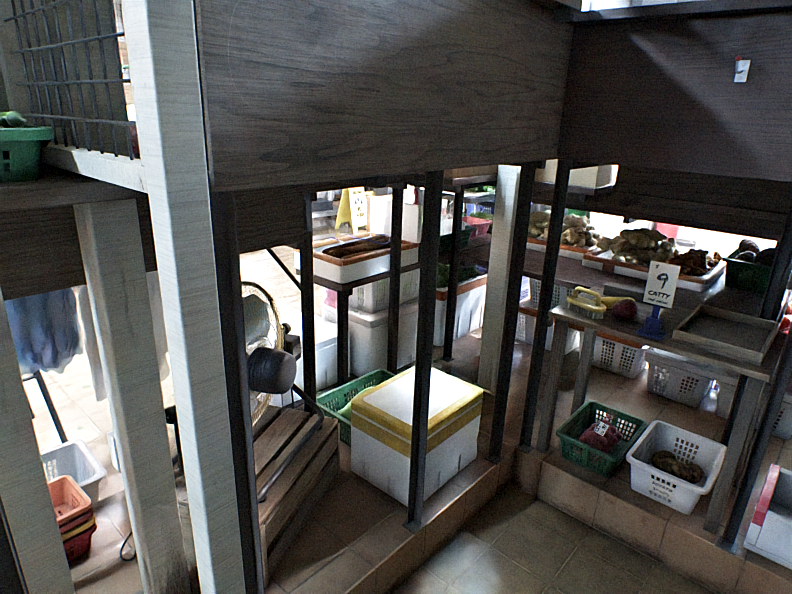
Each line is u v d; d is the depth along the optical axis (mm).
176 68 421
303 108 789
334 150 855
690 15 1145
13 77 713
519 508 1741
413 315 2311
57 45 579
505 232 1932
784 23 1058
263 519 1199
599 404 1914
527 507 1746
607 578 1485
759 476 1703
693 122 1210
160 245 474
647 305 1679
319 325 2209
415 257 2104
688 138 1224
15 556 662
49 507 923
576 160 1417
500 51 1128
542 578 1479
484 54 1089
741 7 1062
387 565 1353
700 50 1167
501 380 1666
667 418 2019
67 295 1477
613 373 2361
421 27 932
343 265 1814
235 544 604
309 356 1711
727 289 1934
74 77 788
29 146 591
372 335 2136
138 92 433
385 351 2226
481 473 1675
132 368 974
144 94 427
